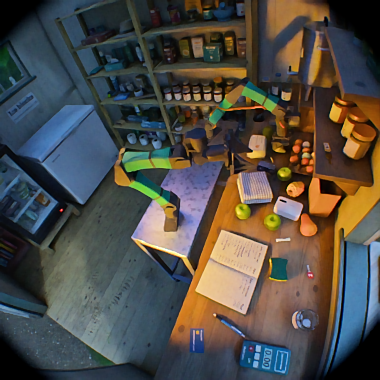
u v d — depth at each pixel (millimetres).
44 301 1842
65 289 1885
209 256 921
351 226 695
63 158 2098
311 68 1002
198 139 629
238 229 971
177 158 695
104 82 2452
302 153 1132
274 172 1129
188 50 1697
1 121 1945
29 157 1918
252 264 849
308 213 933
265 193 982
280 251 867
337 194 815
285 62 1553
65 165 2137
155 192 887
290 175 1028
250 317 740
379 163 559
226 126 1421
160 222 1055
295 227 916
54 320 1716
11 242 2260
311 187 946
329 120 787
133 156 743
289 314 715
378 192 540
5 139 2026
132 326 1582
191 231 987
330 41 620
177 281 1705
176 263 1628
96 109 2919
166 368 688
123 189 2543
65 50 2243
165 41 1720
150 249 1177
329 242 839
